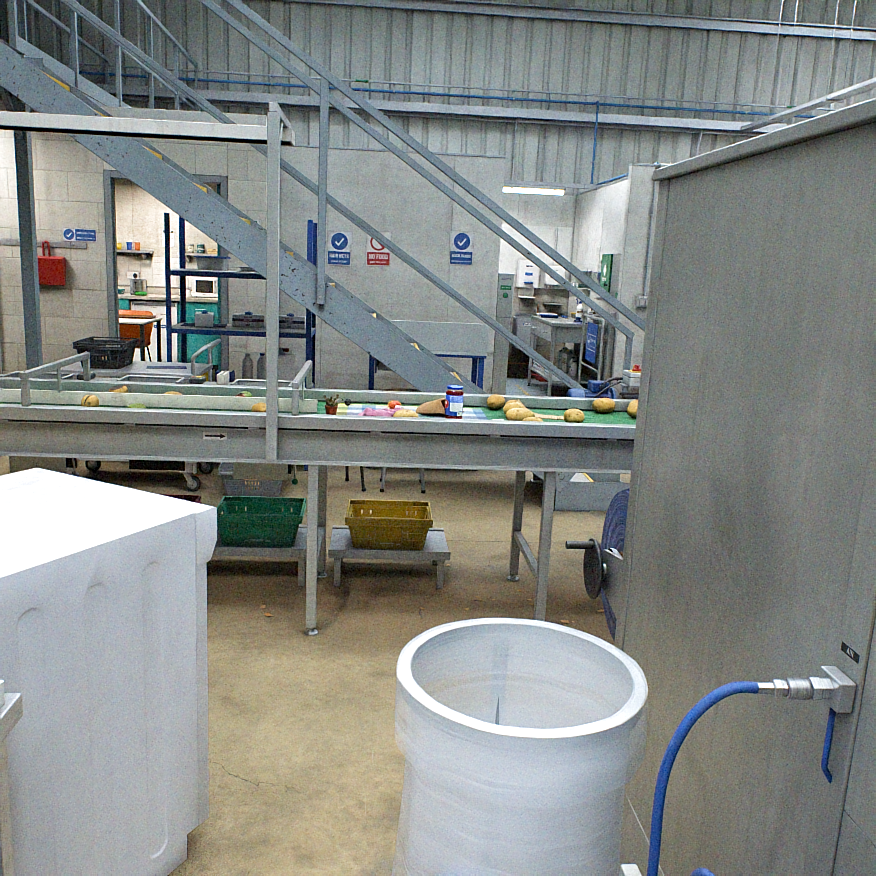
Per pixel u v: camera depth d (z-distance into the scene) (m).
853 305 1.075
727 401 1.447
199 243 10.537
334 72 10.431
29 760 1.597
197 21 10.212
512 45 10.495
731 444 1.425
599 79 10.645
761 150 1.321
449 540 4.520
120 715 1.788
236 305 6.792
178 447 3.151
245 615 3.461
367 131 5.326
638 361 7.914
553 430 3.170
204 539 1.944
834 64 10.813
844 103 10.897
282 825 2.193
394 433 3.147
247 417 3.087
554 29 10.487
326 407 3.350
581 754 1.198
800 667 1.178
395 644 3.261
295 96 10.305
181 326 5.698
